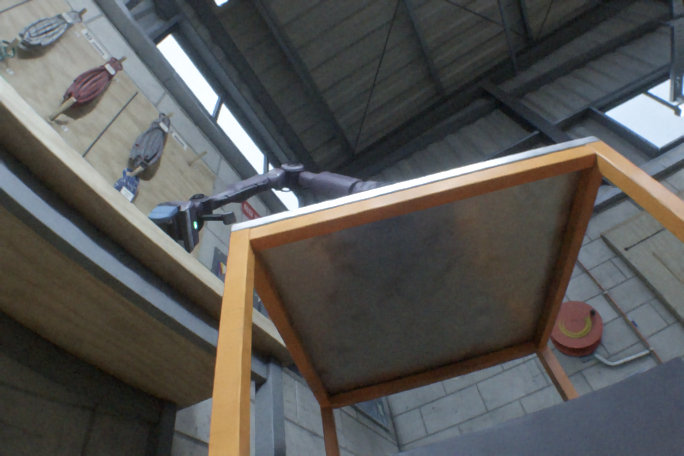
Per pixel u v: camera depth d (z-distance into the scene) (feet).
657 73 12.272
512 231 1.893
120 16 5.150
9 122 1.337
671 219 1.224
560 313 7.936
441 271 1.992
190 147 5.841
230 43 12.720
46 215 1.470
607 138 12.149
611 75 14.031
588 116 13.115
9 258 1.739
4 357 2.013
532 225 1.893
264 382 2.480
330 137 17.807
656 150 10.278
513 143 13.399
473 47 17.440
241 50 14.498
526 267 2.109
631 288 8.028
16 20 3.127
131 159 3.951
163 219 2.085
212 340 2.154
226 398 0.996
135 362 2.450
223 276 4.630
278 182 3.244
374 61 16.510
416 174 15.754
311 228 1.542
